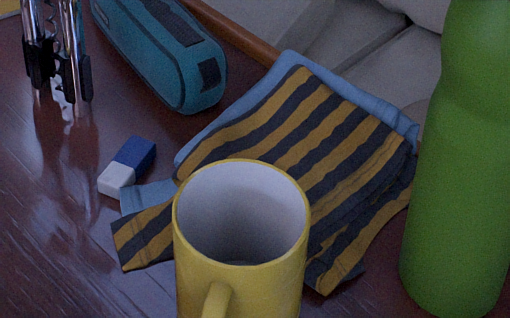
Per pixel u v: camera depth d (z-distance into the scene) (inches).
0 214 22.22
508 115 16.60
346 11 53.35
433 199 18.60
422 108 39.52
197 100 25.16
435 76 48.06
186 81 24.61
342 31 51.56
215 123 24.83
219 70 24.85
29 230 21.83
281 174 18.51
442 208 18.44
